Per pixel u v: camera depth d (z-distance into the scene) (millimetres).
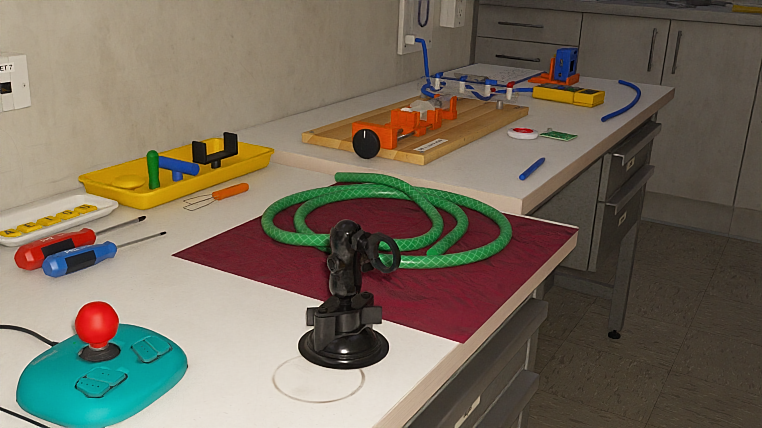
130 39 1223
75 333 767
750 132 3029
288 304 845
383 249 962
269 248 990
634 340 2355
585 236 1850
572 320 2465
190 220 1077
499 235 1027
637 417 1970
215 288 876
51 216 1044
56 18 1100
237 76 1463
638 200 2175
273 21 1523
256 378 702
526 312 1042
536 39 3356
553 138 1526
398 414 678
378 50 1897
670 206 3324
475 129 1494
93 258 912
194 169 1207
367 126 1336
